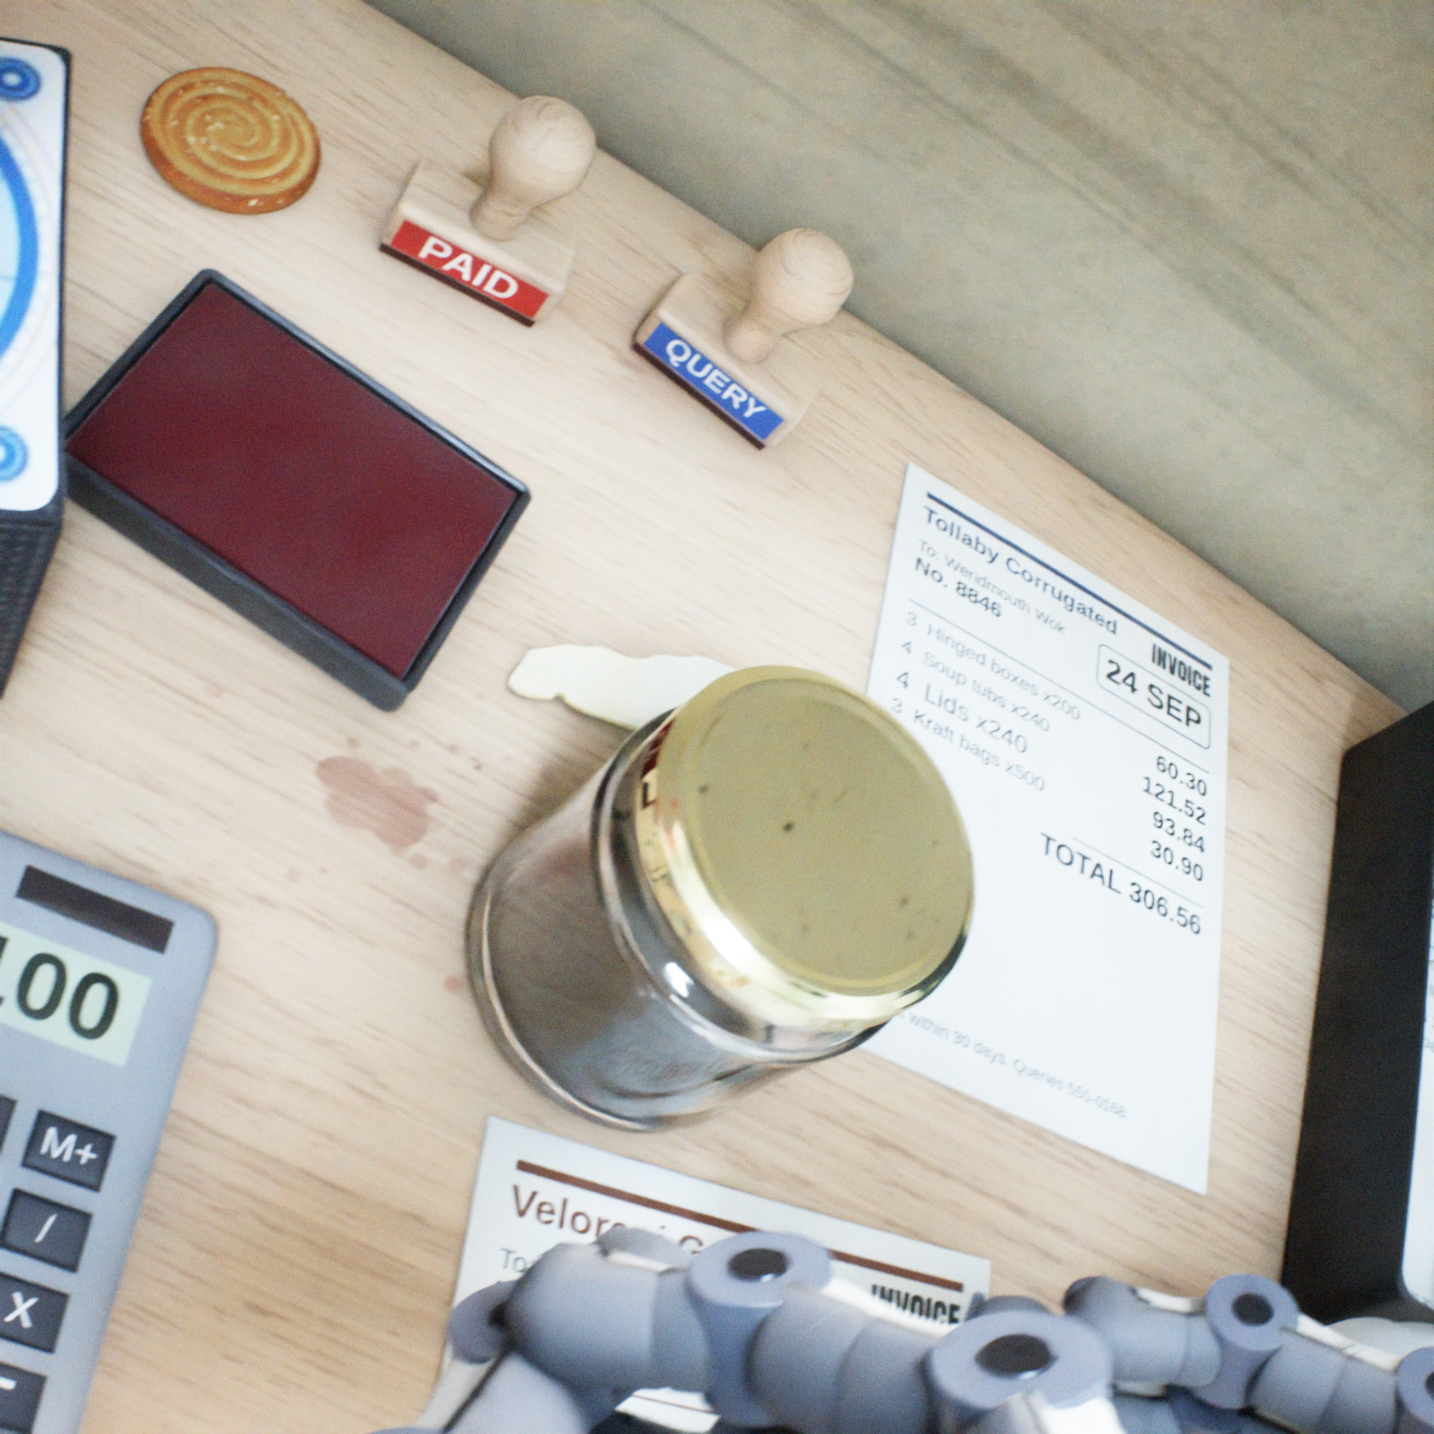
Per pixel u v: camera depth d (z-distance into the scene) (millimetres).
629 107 549
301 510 421
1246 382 571
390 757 419
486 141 533
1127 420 599
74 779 373
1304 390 567
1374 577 624
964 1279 437
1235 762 592
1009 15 487
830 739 364
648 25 522
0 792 362
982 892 500
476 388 485
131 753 383
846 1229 425
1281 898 574
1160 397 587
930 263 569
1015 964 494
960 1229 445
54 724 376
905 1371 160
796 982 331
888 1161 443
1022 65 500
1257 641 632
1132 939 524
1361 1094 512
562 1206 389
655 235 554
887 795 366
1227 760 590
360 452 438
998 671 545
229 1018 369
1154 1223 481
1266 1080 532
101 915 343
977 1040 474
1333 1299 471
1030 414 609
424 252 483
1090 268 553
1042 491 601
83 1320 310
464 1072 393
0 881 335
